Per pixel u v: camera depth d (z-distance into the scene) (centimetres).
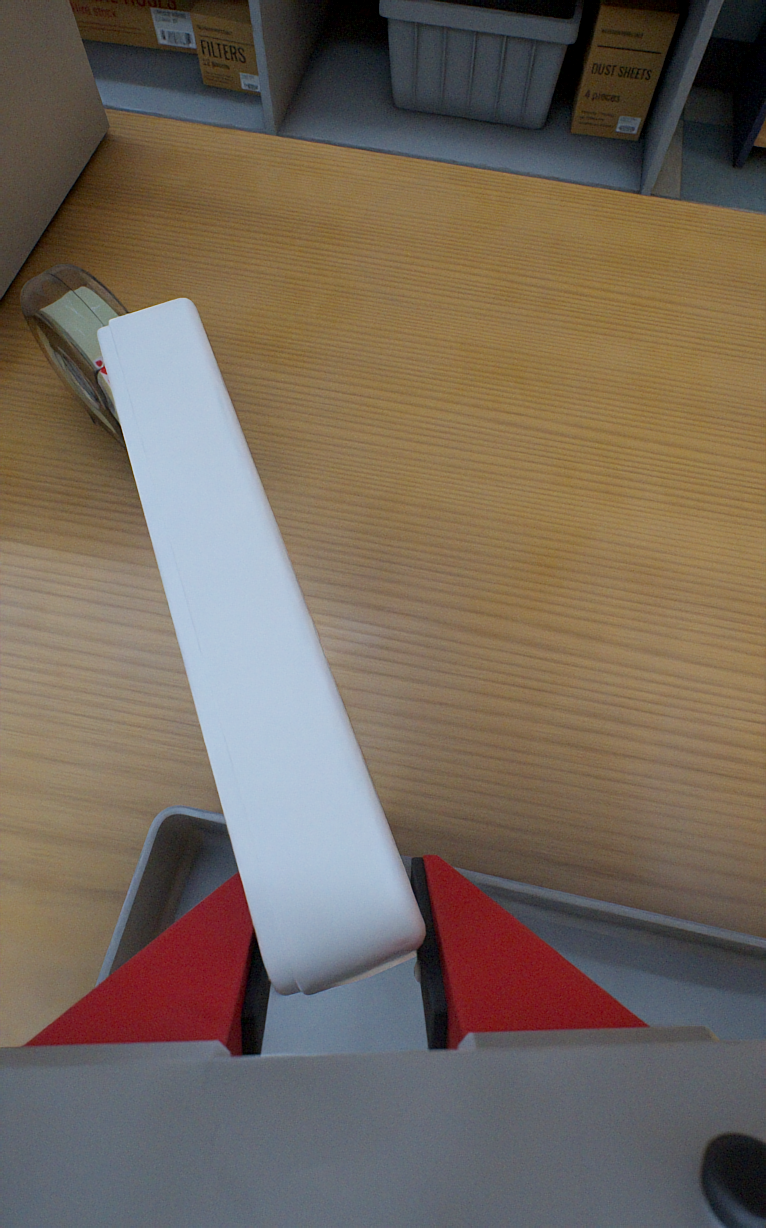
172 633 27.8
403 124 156.2
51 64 35.0
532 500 30.9
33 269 36.3
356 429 32.4
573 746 26.3
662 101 143.3
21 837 24.4
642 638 28.2
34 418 32.2
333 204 39.1
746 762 26.2
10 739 25.8
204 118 155.3
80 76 37.3
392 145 152.9
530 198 39.7
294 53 155.0
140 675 27.0
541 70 145.0
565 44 140.2
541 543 30.0
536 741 26.3
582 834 24.9
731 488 31.5
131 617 28.0
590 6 153.8
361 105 158.8
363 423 32.5
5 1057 6.9
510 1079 5.1
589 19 151.9
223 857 23.9
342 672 27.3
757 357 34.9
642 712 26.9
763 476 31.8
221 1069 5.1
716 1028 22.1
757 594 29.2
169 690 26.8
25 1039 21.8
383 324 35.3
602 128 154.4
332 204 39.1
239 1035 8.5
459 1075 5.1
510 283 36.7
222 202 38.9
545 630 28.3
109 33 165.0
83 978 22.6
